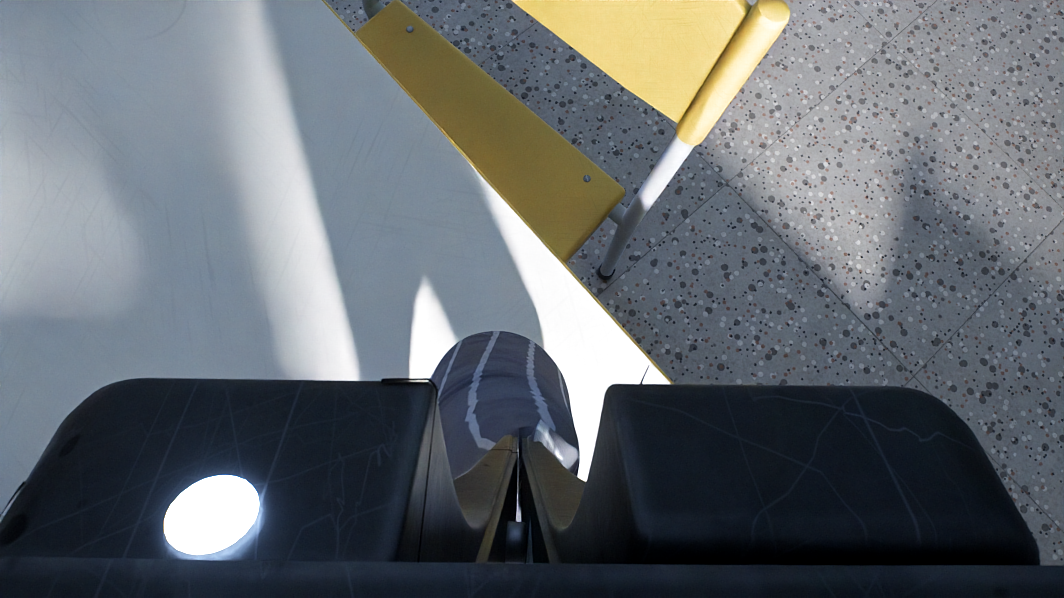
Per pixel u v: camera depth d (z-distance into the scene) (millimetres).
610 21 576
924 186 1182
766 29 477
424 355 465
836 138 1191
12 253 462
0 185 472
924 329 1121
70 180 477
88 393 445
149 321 458
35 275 460
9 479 429
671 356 1082
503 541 101
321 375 458
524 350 388
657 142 1166
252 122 496
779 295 1118
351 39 516
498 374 280
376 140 499
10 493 428
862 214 1161
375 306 471
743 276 1121
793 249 1138
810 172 1173
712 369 1082
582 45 619
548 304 480
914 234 1159
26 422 438
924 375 1103
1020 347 1126
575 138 1157
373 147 498
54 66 495
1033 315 1140
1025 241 1171
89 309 457
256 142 492
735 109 1191
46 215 470
